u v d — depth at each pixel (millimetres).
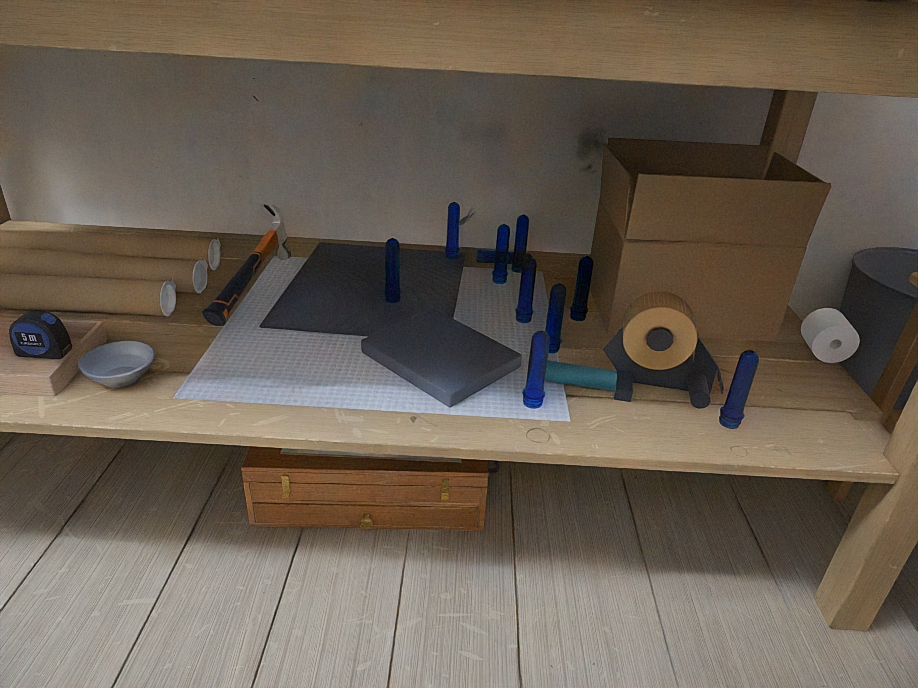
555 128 1392
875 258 1438
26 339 971
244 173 1461
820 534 1182
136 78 1367
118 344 984
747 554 1132
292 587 1027
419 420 915
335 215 1503
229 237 1454
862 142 1388
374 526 1136
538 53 620
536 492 1238
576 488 1253
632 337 928
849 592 966
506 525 1162
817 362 1113
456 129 1399
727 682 926
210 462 1265
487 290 1287
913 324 1064
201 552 1077
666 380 1011
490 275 1348
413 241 1529
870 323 1304
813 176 1078
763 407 991
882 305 1272
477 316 1190
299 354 1048
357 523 1129
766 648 976
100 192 1493
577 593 1044
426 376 964
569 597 1036
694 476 1300
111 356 979
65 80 1373
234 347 1056
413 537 1127
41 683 875
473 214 1492
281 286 1256
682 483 1281
